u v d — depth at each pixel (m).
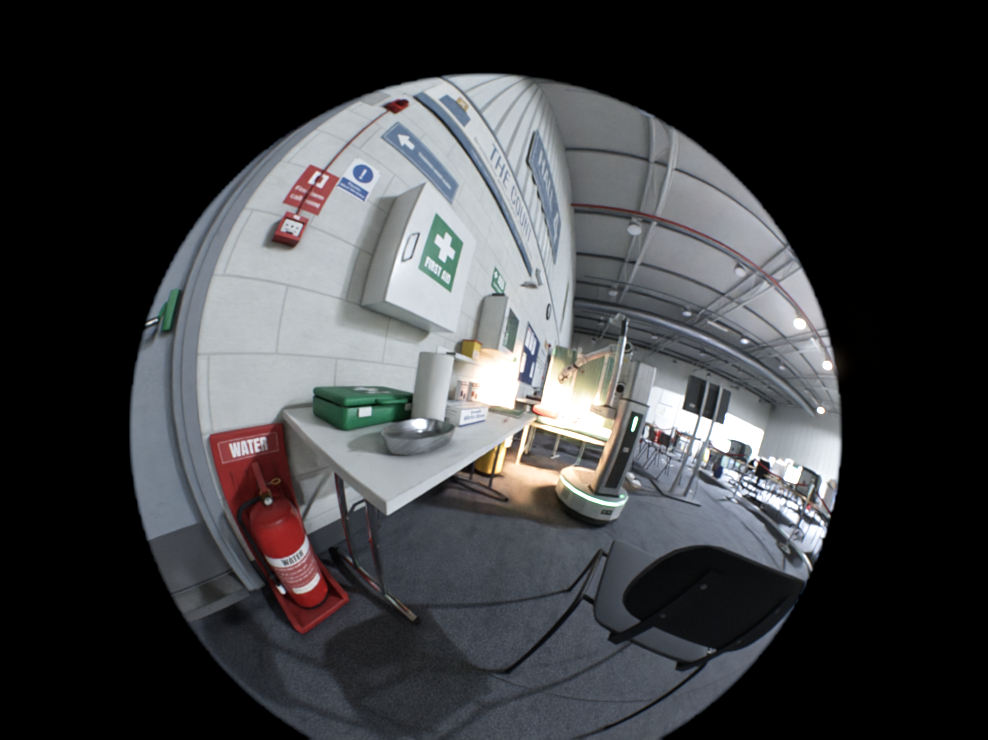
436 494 1.394
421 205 0.450
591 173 2.601
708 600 0.107
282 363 0.417
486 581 0.774
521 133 0.694
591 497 1.252
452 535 1.033
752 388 10.074
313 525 0.620
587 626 0.551
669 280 6.147
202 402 0.197
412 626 0.497
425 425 0.526
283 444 0.448
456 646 0.457
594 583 0.788
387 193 0.419
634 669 0.295
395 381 0.899
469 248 0.786
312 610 0.378
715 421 1.672
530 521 1.282
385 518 1.026
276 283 0.300
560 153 1.840
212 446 0.226
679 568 0.150
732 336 6.521
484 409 0.805
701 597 0.117
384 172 0.336
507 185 0.987
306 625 0.314
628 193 2.778
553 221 2.464
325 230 0.337
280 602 0.313
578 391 2.481
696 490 2.263
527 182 1.265
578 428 1.878
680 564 0.149
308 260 0.351
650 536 1.176
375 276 0.545
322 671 0.200
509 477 1.904
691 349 11.874
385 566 0.725
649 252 5.143
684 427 6.271
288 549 0.330
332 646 0.307
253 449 0.353
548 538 1.130
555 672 0.365
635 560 0.452
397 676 0.297
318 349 0.517
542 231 2.252
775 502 1.705
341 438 0.374
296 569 0.346
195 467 0.178
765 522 1.042
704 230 2.183
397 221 0.473
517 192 1.168
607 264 7.370
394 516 1.065
